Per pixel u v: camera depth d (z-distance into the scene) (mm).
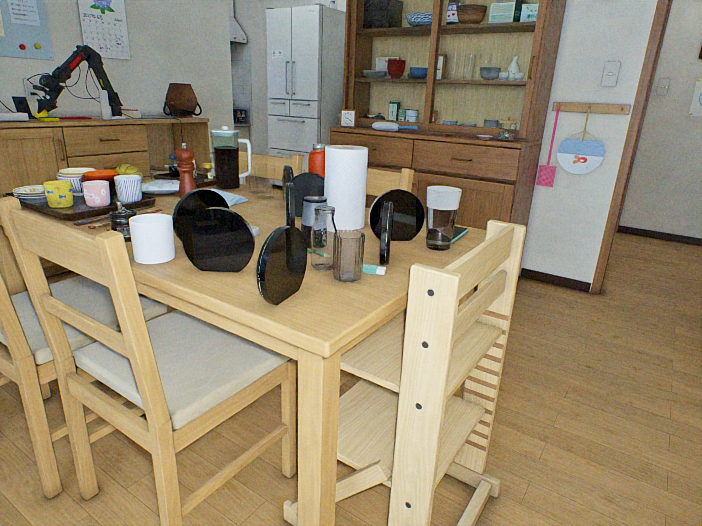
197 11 3744
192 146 3698
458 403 1350
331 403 871
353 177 1324
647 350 2293
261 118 6535
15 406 1715
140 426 1033
